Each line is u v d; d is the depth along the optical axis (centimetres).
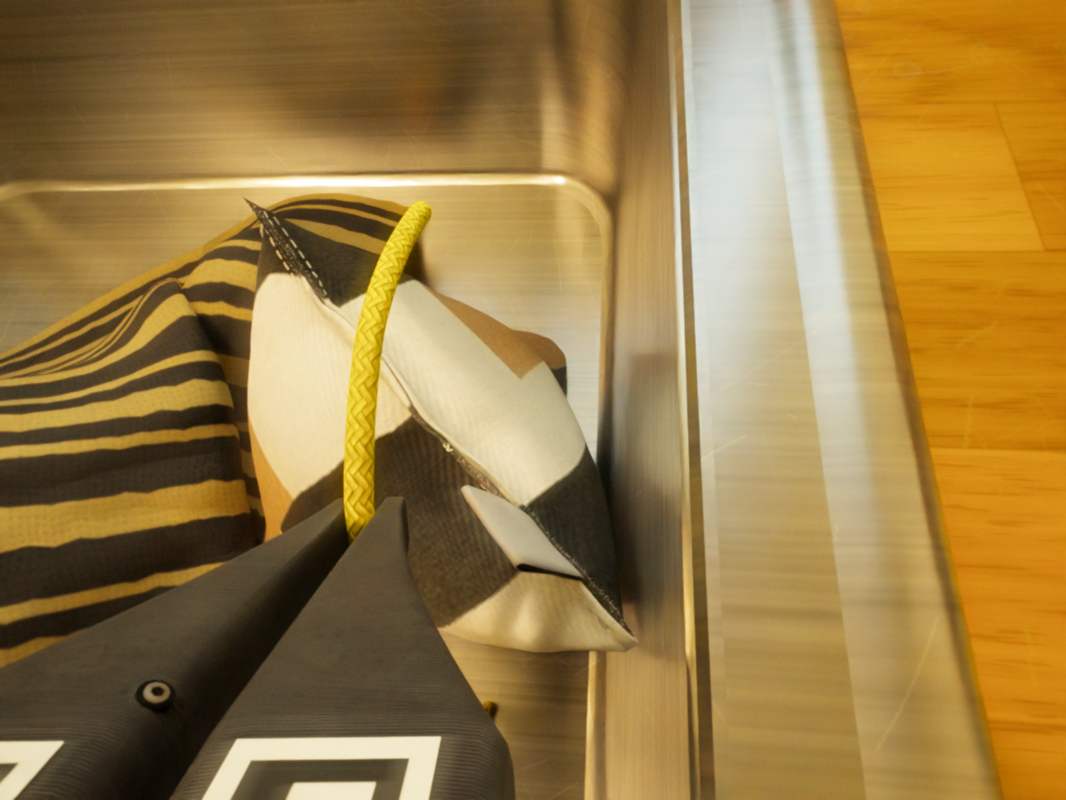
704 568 9.8
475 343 21.0
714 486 10.3
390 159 36.8
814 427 10.6
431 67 31.7
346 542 11.8
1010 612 9.3
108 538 22.0
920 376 11.0
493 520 14.3
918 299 11.7
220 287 26.7
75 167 39.1
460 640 26.0
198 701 6.9
